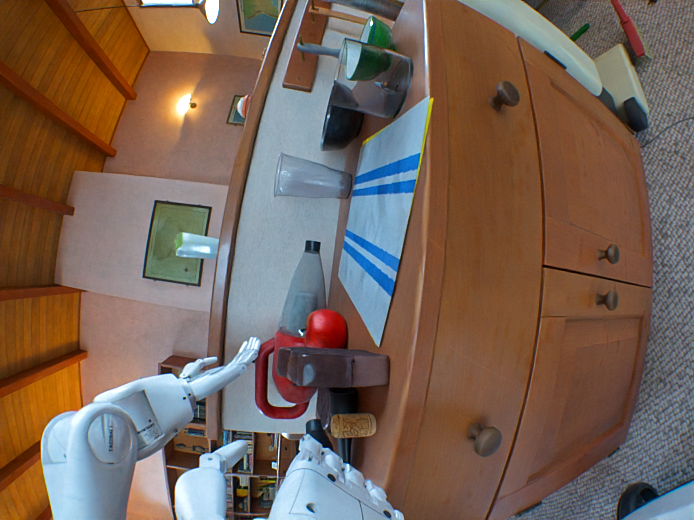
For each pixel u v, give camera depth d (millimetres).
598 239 288
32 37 1183
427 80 211
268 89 584
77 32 1672
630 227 332
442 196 202
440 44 218
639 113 375
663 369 330
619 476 334
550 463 260
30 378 1737
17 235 1733
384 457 190
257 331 549
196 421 2988
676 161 335
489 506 220
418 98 226
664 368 328
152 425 236
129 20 2523
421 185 207
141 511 2785
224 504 76
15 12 839
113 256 2654
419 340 189
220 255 519
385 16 358
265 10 2792
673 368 307
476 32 254
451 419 209
